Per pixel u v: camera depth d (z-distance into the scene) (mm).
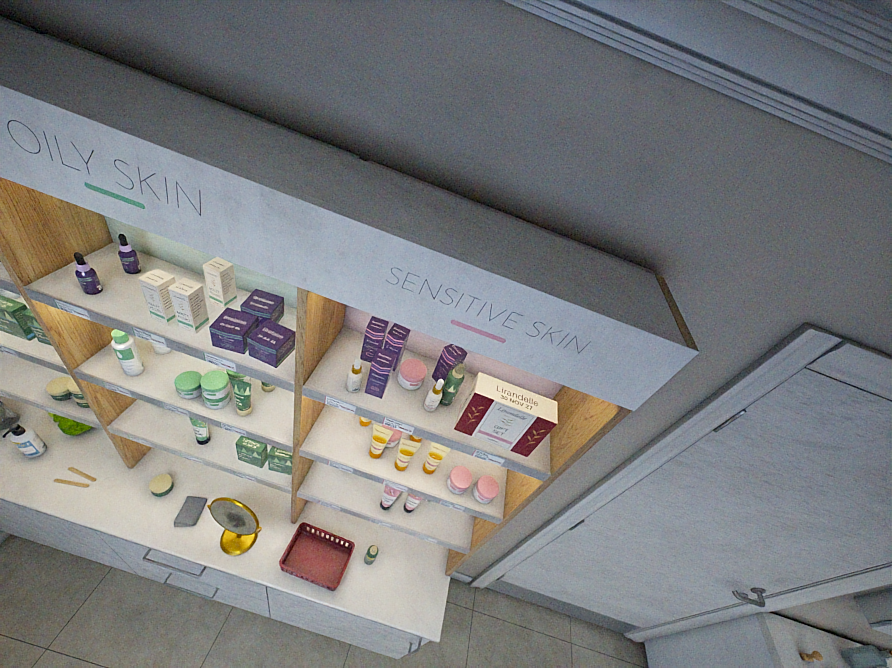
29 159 587
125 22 663
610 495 1287
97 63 662
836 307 736
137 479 1357
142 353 1084
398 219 583
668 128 605
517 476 1063
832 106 534
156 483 1325
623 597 1854
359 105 674
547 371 656
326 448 1045
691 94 572
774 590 1505
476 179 716
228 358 827
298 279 634
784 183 622
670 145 619
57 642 1543
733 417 954
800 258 691
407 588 1366
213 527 1323
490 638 1995
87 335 996
